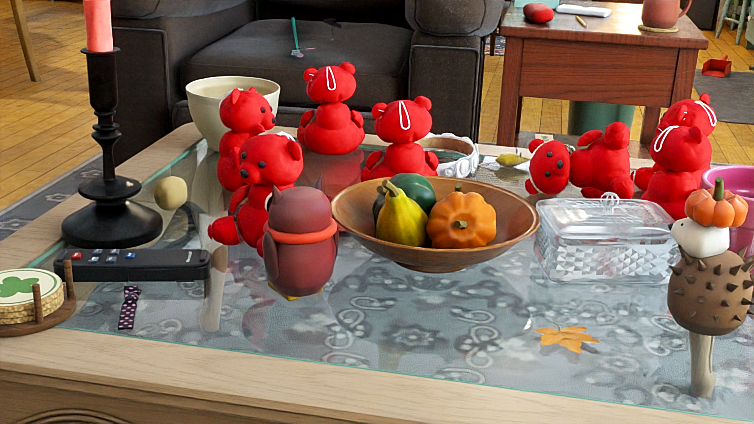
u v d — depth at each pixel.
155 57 2.131
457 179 1.242
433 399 0.838
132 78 2.157
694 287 0.960
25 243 1.144
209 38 2.441
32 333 0.927
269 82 1.589
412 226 1.043
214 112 1.476
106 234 1.132
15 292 0.950
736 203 0.943
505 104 2.284
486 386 0.863
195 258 1.064
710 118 1.350
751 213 1.030
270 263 0.989
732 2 6.041
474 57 2.034
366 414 0.818
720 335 0.978
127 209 1.166
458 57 2.038
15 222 2.364
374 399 0.835
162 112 2.178
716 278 0.950
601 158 1.349
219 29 2.524
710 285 0.941
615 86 2.218
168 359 0.889
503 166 1.512
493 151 1.601
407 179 1.129
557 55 2.220
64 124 3.285
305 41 2.343
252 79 1.608
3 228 2.323
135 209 1.175
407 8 2.085
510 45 2.230
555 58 2.223
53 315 0.950
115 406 0.927
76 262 1.041
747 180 1.146
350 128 1.530
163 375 0.861
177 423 0.919
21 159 2.885
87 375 0.865
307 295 1.017
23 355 0.886
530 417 0.816
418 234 1.054
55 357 0.885
